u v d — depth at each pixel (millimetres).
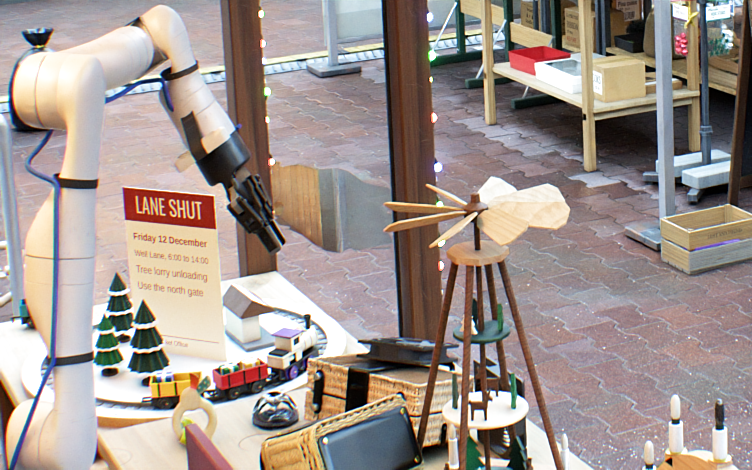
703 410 5103
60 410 2242
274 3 11986
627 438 4933
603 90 7655
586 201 7192
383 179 7631
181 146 8310
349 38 9834
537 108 8776
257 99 3828
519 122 8511
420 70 2980
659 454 4823
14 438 2260
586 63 7534
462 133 8349
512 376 2383
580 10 7512
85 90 2253
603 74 7638
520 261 6486
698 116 7843
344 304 6099
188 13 11747
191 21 11459
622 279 6244
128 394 3178
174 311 3348
